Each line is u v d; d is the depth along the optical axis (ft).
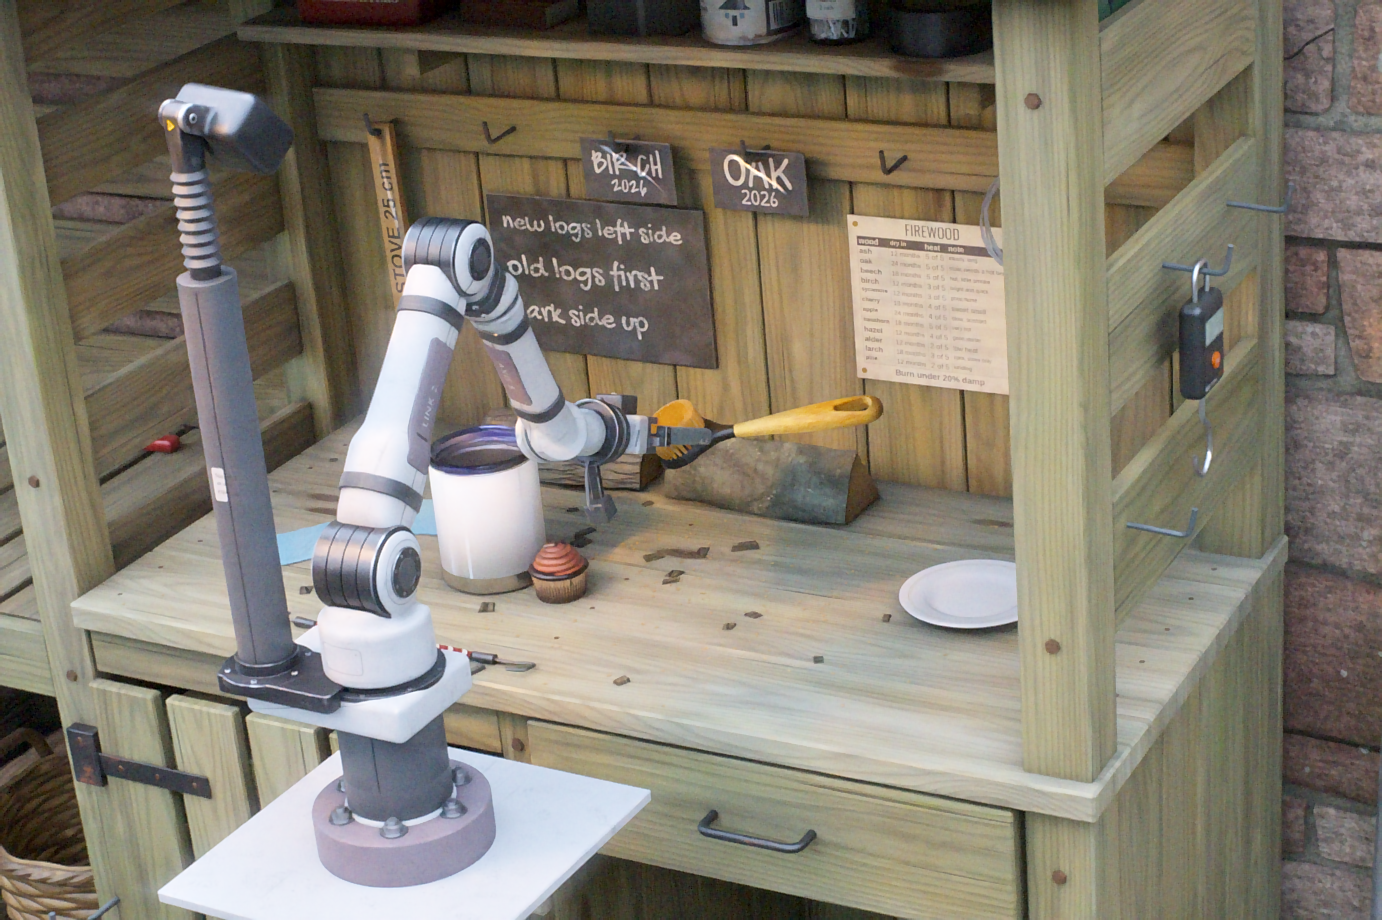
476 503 9.834
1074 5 7.478
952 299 10.168
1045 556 8.159
